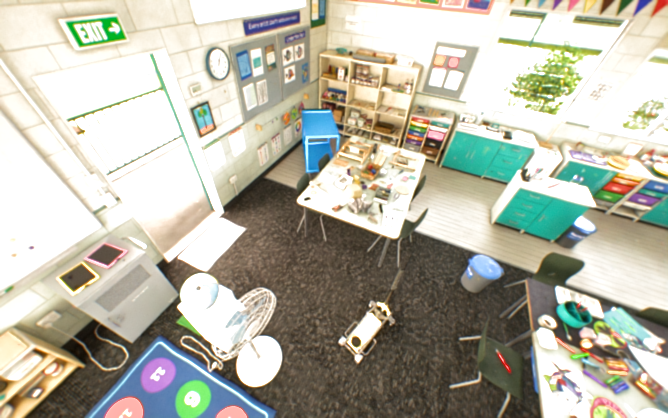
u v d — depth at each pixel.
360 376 2.233
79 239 2.048
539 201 3.173
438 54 4.052
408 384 2.207
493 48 3.783
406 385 2.201
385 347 2.414
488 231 3.579
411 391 2.171
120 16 1.829
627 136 3.687
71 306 2.171
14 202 1.639
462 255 3.251
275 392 2.121
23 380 1.837
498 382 1.922
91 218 2.077
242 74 3.053
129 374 2.155
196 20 2.415
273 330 2.478
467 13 3.616
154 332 2.414
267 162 4.205
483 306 2.762
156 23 2.052
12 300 1.801
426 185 4.287
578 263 2.415
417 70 4.006
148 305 2.273
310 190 3.003
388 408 2.079
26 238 1.750
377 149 3.747
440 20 3.791
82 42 1.659
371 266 3.065
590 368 1.792
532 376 2.296
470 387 2.212
